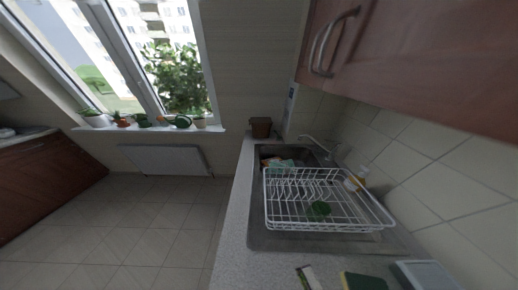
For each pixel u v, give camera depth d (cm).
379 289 31.9
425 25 15.0
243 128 125.6
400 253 40.3
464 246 32.5
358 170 67.0
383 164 53.9
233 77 94.2
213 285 34.4
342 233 45.9
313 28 46.5
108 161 168.4
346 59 28.3
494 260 28.5
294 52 82.9
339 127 83.7
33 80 101.3
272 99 104.7
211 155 154.4
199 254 104.9
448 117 12.8
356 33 25.5
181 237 115.7
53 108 116.2
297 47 76.9
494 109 10.3
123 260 101.4
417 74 15.4
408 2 16.7
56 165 131.7
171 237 115.6
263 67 89.2
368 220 49.6
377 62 20.7
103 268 97.2
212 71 91.8
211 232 119.3
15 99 111.2
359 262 38.6
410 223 43.9
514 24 9.9
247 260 38.9
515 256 26.2
